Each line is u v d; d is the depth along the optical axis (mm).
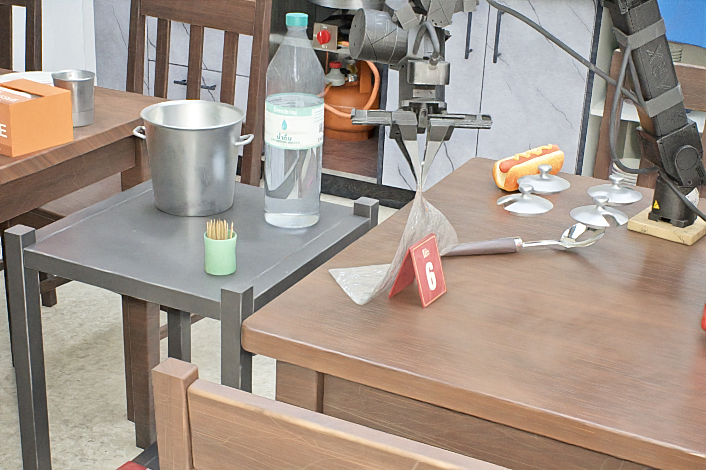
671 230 1499
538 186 1412
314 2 3708
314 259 1576
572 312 1274
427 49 1318
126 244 1584
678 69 2005
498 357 1161
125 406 2461
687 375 1143
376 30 1296
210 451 852
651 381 1127
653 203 1532
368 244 1441
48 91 1764
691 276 1390
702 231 1514
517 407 1075
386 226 1505
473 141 3462
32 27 2639
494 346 1184
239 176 3984
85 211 1701
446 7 1299
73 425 2378
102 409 2444
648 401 1088
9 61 2703
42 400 1667
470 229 1509
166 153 1657
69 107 1780
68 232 1617
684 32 3013
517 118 3371
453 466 752
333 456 795
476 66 3377
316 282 1320
